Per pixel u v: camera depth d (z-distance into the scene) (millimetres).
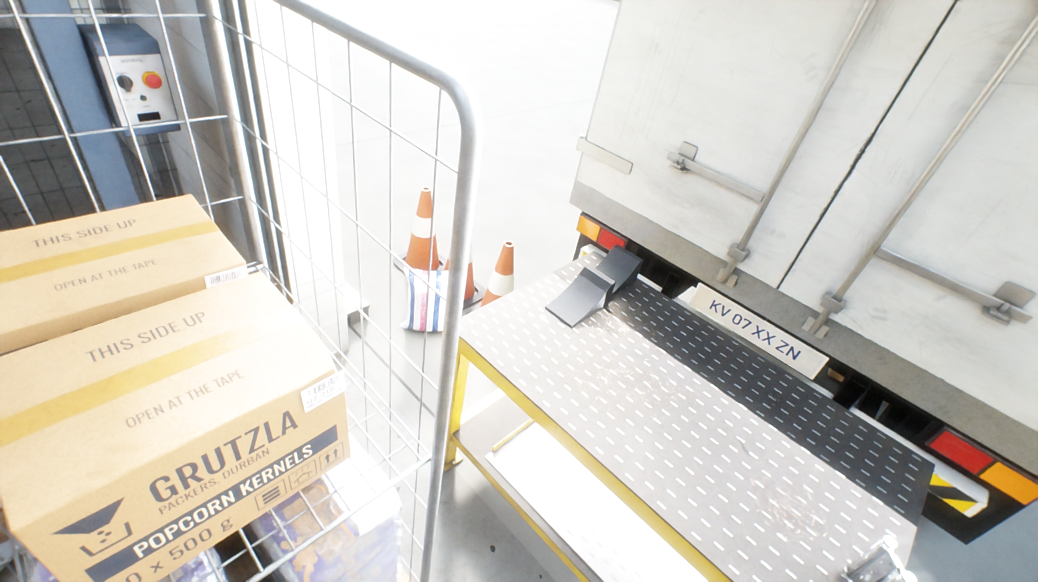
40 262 832
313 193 1721
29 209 2757
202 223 989
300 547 785
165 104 1548
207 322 784
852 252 1545
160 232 944
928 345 1487
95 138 1518
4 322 726
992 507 1653
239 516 770
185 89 1954
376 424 2006
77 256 857
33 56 817
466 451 1755
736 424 1338
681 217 1923
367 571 1049
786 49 1483
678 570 1520
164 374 695
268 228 1715
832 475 1252
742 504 1148
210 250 926
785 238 1674
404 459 1903
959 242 1352
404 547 1650
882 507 1199
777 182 1601
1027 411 1374
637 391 1378
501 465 1712
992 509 1655
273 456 752
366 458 1092
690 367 1489
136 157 3356
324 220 1813
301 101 1521
